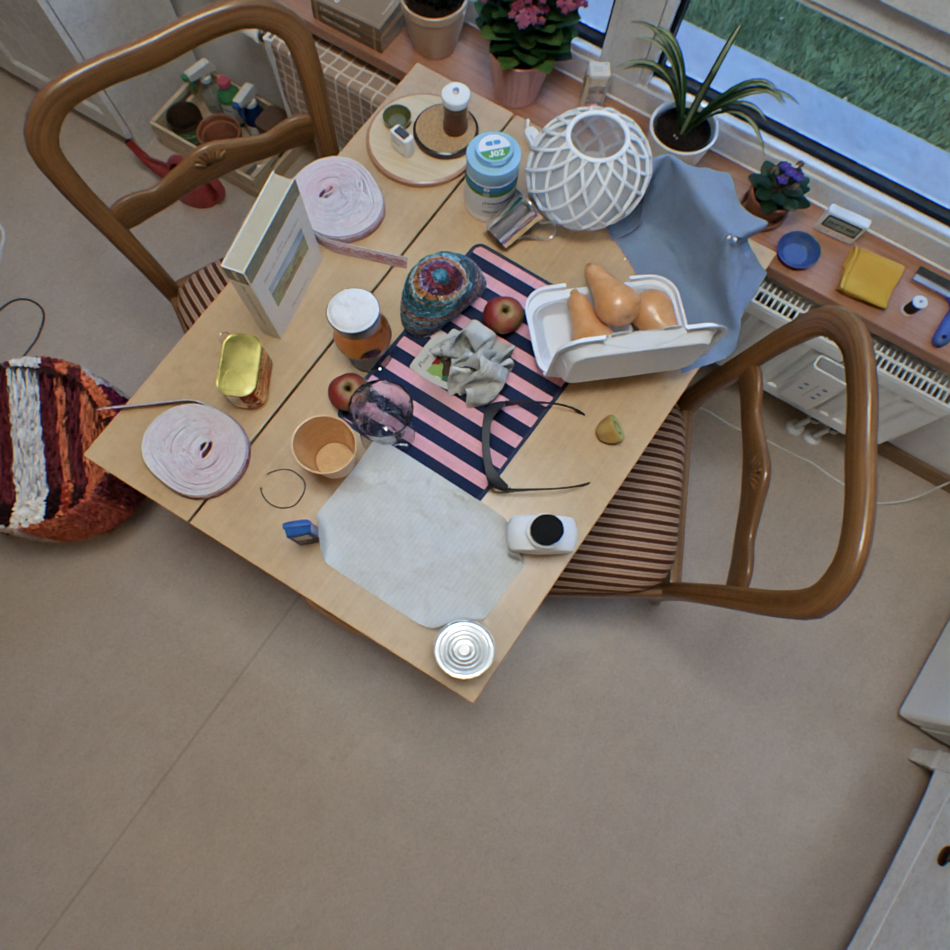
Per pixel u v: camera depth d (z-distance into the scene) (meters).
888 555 1.865
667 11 1.283
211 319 1.196
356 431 1.156
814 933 1.673
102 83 1.132
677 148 1.370
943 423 1.676
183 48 1.155
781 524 1.880
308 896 1.678
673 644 1.811
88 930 1.658
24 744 1.744
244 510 1.128
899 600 1.841
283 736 1.754
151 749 1.744
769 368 1.696
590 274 1.136
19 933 1.655
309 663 1.792
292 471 1.140
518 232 1.187
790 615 1.045
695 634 1.817
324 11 1.510
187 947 1.653
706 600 1.248
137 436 1.152
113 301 1.996
